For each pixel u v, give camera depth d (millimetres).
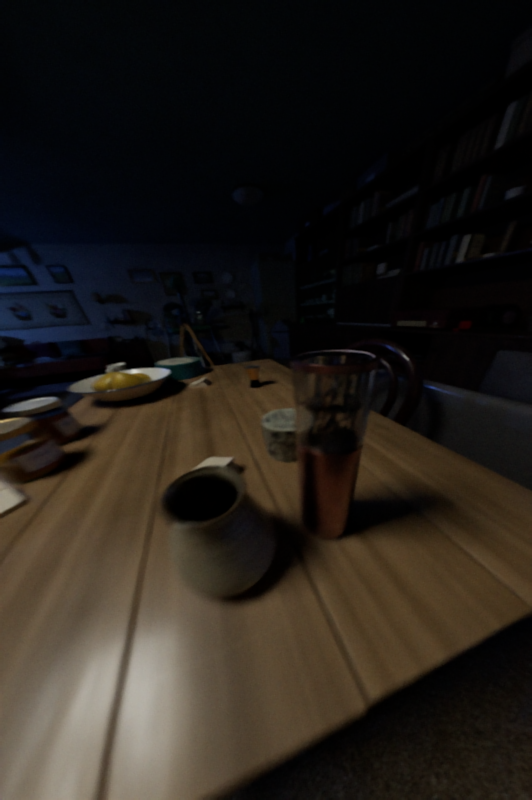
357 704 126
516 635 554
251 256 3764
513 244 1243
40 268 3114
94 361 3320
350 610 165
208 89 1113
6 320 3290
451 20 909
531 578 175
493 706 460
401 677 134
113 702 132
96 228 2625
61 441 422
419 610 162
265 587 182
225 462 303
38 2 773
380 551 202
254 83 1100
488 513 230
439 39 972
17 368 3090
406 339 1944
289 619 162
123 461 361
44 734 124
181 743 118
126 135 1350
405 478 284
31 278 3129
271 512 250
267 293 3718
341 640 151
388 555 199
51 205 2061
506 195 1110
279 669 140
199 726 123
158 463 350
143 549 220
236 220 2693
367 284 1971
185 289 3739
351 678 135
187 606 174
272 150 1567
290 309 3961
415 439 362
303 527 230
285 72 1060
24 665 150
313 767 413
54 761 116
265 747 115
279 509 254
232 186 1971
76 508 275
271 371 838
